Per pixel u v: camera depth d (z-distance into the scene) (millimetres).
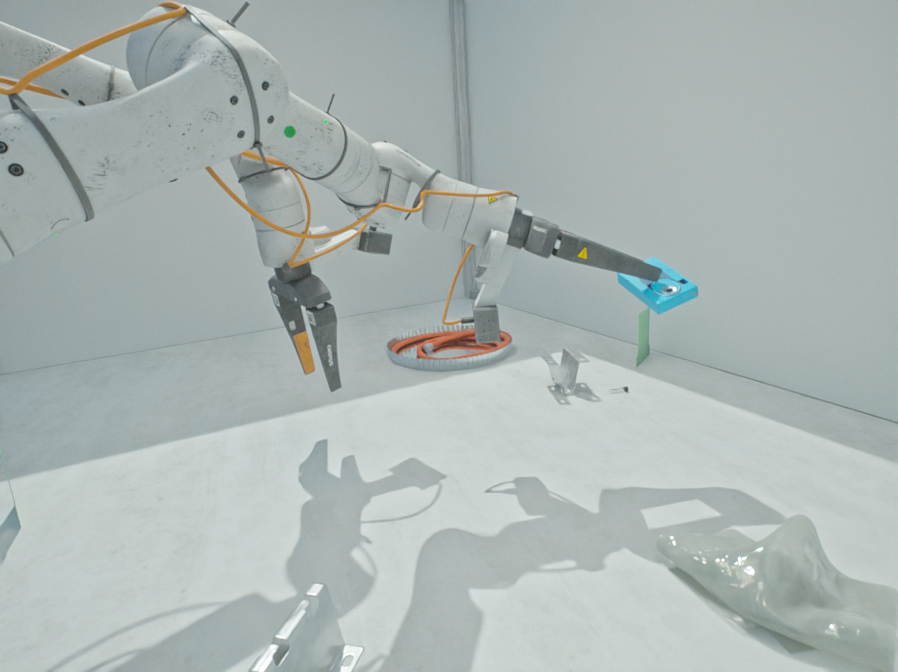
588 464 836
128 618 596
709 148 1105
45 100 1354
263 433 1002
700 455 843
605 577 611
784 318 1033
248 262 1619
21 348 1425
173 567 669
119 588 641
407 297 1855
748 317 1093
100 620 596
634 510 722
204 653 546
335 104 1642
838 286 947
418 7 1694
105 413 1135
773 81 983
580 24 1337
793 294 1012
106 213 1449
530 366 1249
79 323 1468
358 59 1647
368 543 689
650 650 519
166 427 1052
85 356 1488
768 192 1021
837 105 906
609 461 841
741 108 1038
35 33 1324
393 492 794
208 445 970
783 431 900
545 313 1627
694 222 1160
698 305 1184
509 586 606
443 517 731
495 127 1687
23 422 1116
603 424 958
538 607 575
